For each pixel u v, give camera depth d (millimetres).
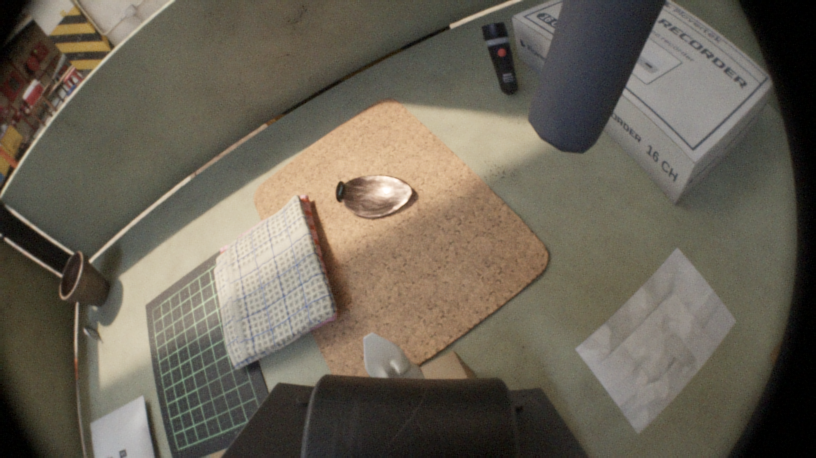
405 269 462
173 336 531
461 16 668
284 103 684
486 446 79
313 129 651
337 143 606
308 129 655
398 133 574
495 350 384
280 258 495
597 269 385
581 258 398
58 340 569
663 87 364
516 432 81
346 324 451
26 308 508
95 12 2489
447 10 648
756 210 324
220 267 543
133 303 607
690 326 311
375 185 527
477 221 461
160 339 537
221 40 536
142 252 666
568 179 450
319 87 687
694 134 322
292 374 443
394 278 461
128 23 2801
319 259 471
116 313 613
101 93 491
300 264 474
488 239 445
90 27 2484
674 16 414
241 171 664
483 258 436
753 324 271
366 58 676
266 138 686
